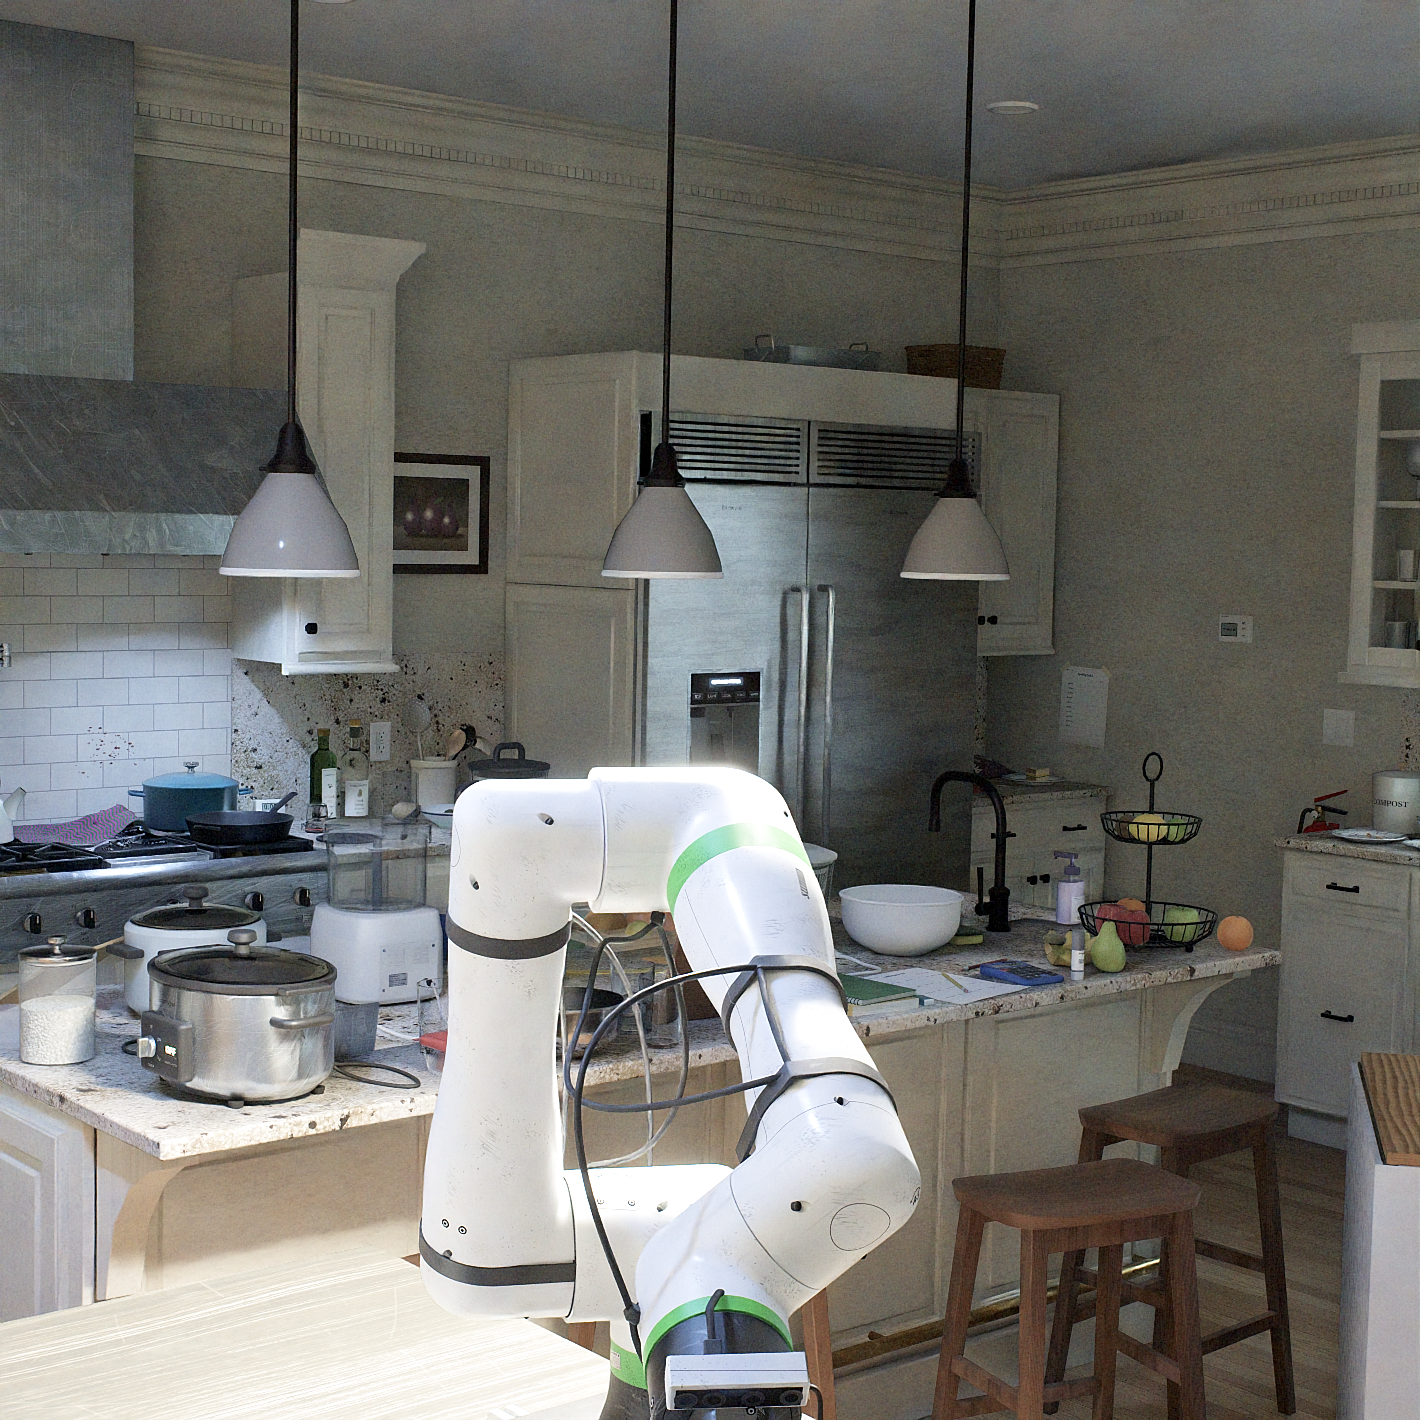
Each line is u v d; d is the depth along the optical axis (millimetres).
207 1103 3377
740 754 6878
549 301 7055
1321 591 7324
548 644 6852
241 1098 3354
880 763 7149
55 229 5690
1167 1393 4419
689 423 7031
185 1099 3398
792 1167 1567
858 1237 1563
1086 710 8096
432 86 6308
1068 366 8109
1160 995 4982
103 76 5742
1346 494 7241
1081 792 7861
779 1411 1504
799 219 7667
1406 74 5863
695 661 6630
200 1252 3529
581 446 6693
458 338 6850
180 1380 2323
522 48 5781
